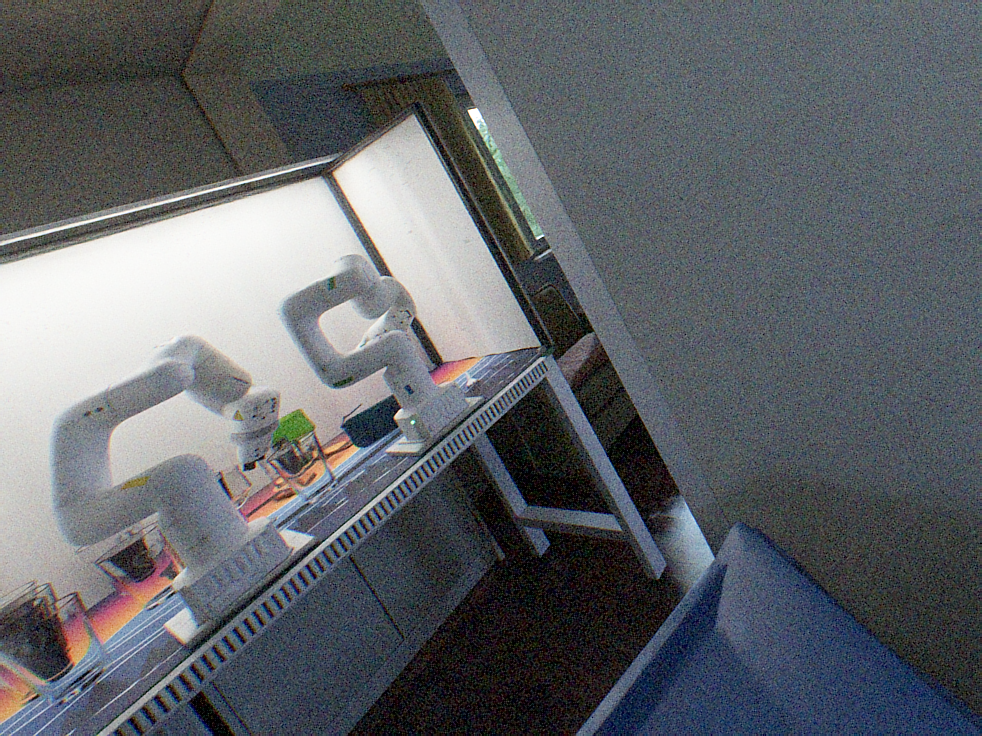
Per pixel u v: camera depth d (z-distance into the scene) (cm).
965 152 50.2
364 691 150.0
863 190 55.7
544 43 67.1
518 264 280.5
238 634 79.0
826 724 42.4
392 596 161.6
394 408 132.0
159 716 70.8
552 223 85.8
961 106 48.9
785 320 65.8
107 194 166.2
